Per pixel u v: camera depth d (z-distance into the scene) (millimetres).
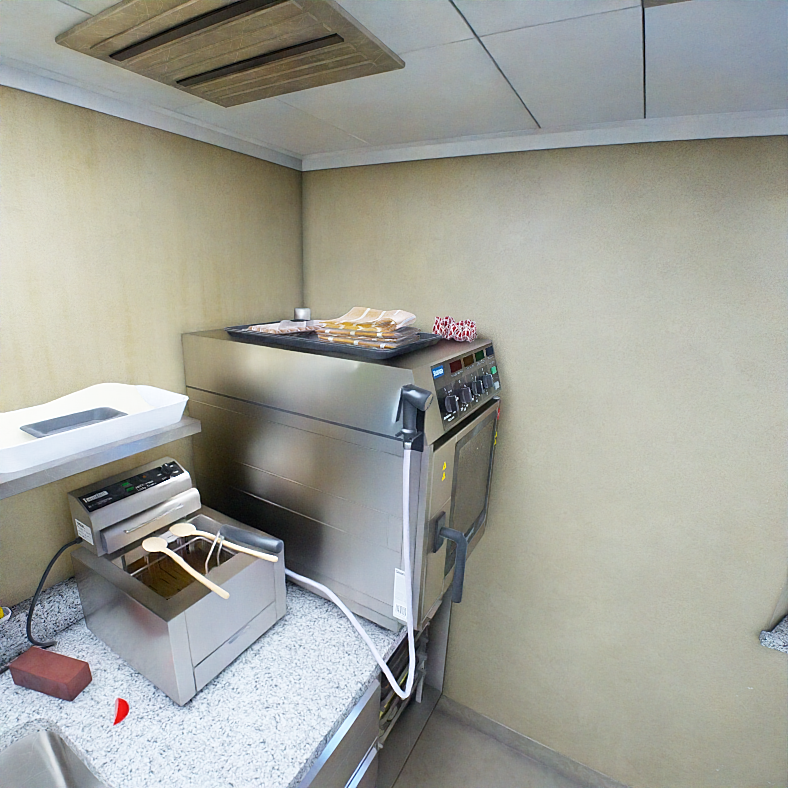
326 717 878
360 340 1061
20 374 929
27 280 910
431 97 964
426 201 1362
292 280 1624
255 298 1484
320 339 1162
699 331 1079
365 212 1477
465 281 1356
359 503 1030
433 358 1008
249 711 882
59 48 758
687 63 735
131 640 917
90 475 1098
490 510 1486
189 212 1215
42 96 870
